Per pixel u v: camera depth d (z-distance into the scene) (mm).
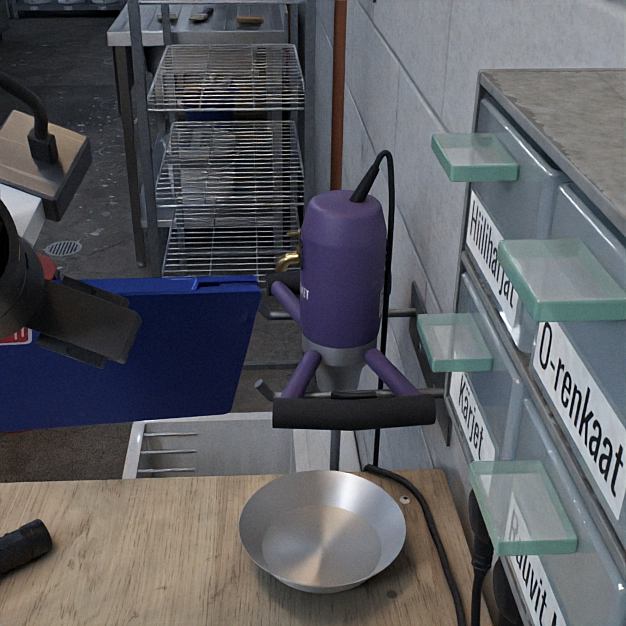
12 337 516
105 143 4731
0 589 759
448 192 949
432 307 1050
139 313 527
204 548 804
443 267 983
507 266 173
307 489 841
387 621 730
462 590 761
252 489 877
